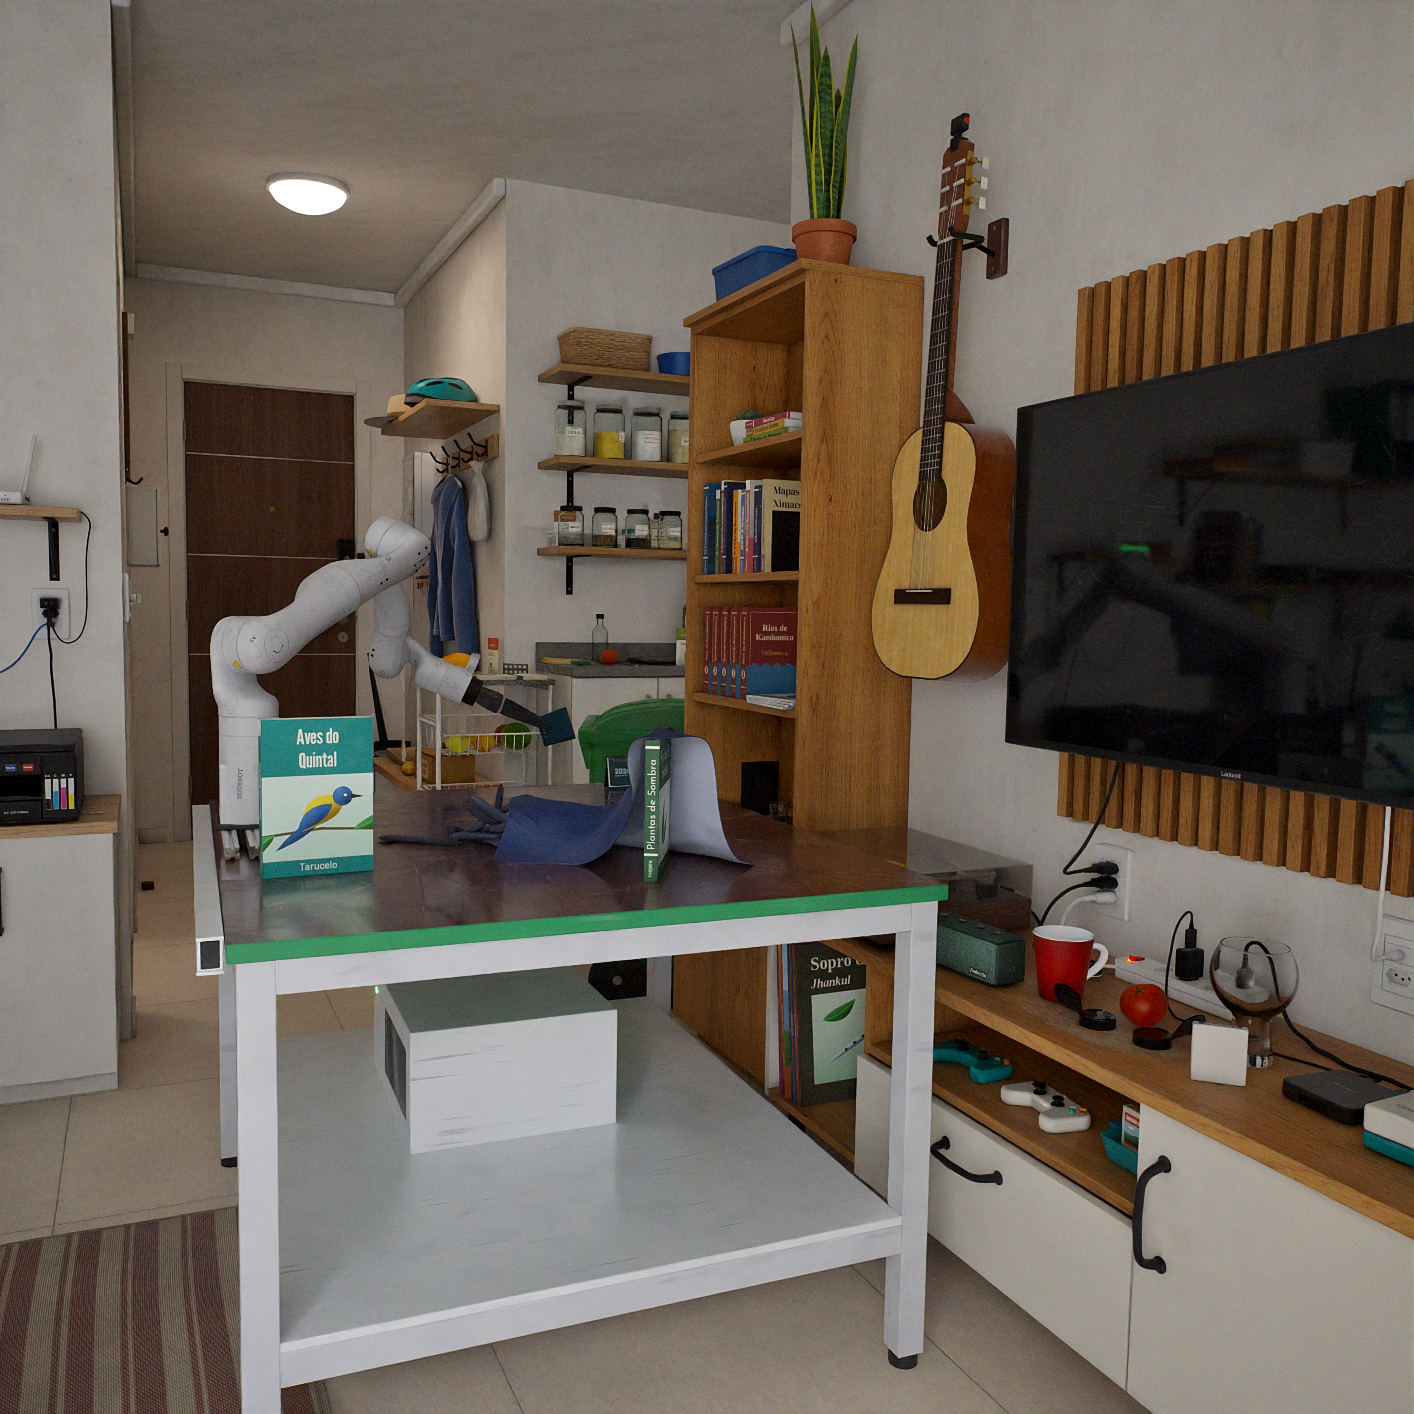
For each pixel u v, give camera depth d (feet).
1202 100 6.241
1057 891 7.339
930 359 7.638
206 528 18.184
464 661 13.478
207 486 18.144
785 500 9.057
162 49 10.669
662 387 14.258
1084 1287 5.355
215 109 11.954
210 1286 6.422
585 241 14.170
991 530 7.352
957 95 8.089
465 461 15.076
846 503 8.330
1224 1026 4.997
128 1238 6.890
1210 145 6.199
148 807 18.152
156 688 18.069
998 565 7.294
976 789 8.036
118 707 9.855
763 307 8.878
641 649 14.783
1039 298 7.392
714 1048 10.047
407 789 14.166
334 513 18.922
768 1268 5.515
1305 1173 4.273
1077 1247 5.391
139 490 13.576
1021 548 6.685
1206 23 6.209
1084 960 5.975
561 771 13.523
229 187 14.204
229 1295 6.342
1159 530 5.779
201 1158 7.949
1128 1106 5.568
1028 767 7.560
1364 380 4.801
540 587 14.275
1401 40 5.259
